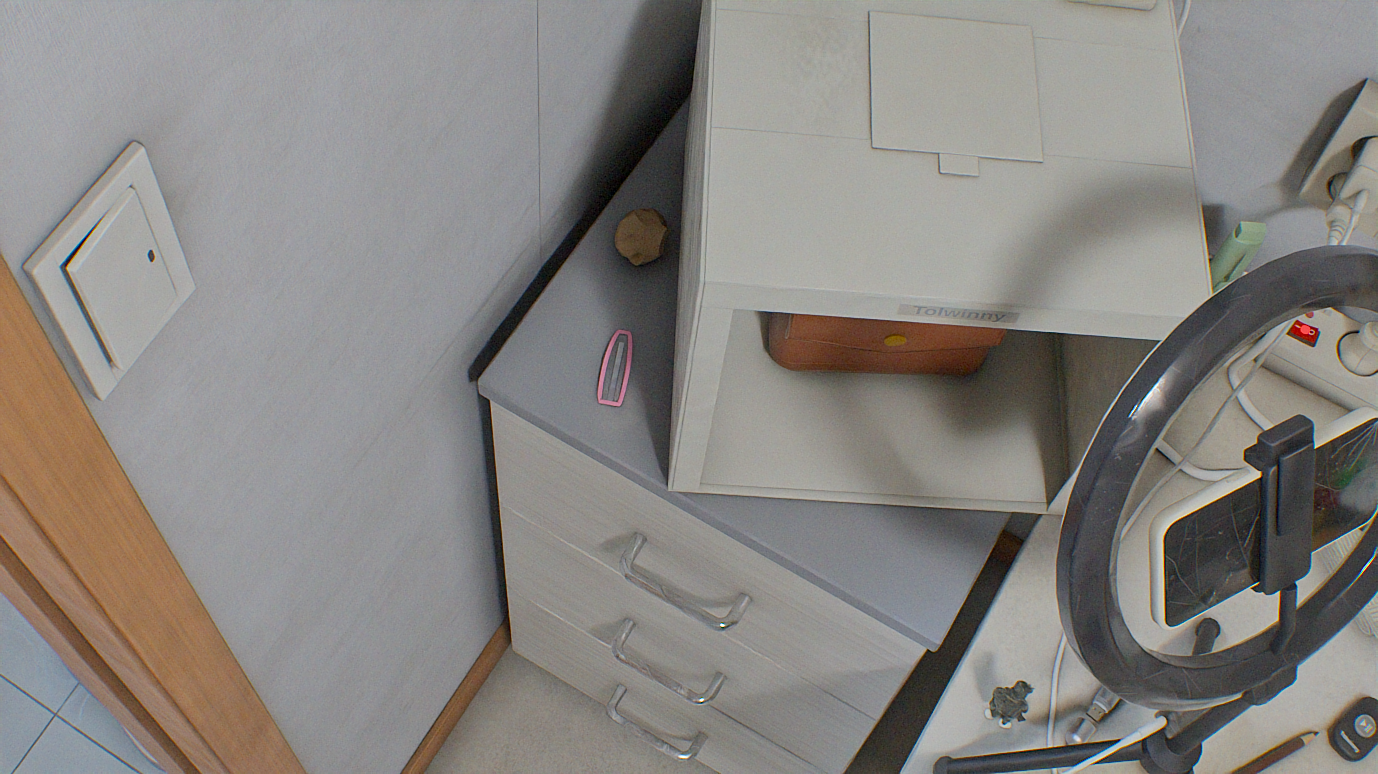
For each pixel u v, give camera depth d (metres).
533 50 1.048
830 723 1.430
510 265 1.229
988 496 1.195
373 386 1.094
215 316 0.831
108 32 0.621
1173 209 0.963
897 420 1.218
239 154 0.769
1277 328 1.147
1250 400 1.253
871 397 1.225
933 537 1.184
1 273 0.617
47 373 0.686
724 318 0.956
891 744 1.868
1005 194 0.959
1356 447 0.817
